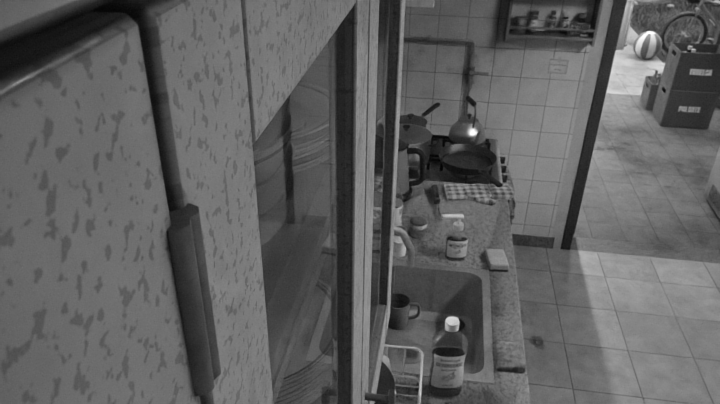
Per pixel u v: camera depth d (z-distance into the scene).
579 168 3.464
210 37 0.147
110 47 0.104
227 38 0.158
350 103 0.393
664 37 7.098
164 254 0.132
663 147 5.025
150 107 0.120
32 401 0.092
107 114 0.105
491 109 3.377
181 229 0.133
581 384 2.804
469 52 3.241
